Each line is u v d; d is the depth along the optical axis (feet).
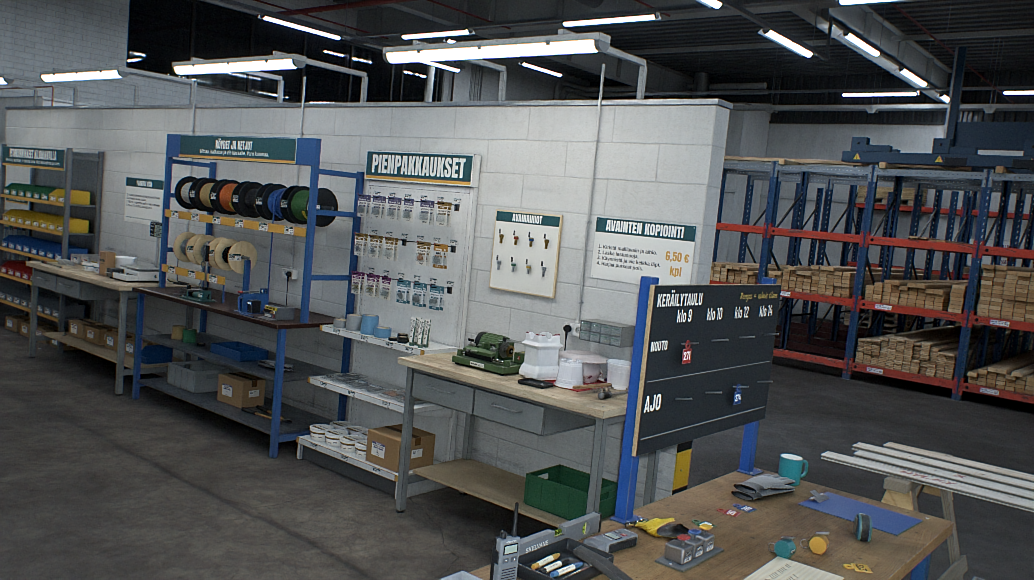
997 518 19.562
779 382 35.261
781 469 10.120
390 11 57.156
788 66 65.011
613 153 15.517
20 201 32.045
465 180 17.507
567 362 14.650
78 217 28.949
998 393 33.994
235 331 23.208
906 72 49.882
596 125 15.662
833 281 38.141
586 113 15.880
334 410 20.594
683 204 14.638
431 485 17.673
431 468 16.733
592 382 15.210
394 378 19.012
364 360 19.641
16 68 43.564
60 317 27.478
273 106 21.952
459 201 17.700
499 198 17.238
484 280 17.516
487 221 17.447
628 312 15.354
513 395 14.504
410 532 15.380
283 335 18.669
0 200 30.443
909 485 12.213
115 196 27.398
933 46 54.046
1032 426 30.995
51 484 16.042
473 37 65.063
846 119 65.766
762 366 10.217
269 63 18.275
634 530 8.107
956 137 39.339
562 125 16.230
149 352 24.160
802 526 8.679
